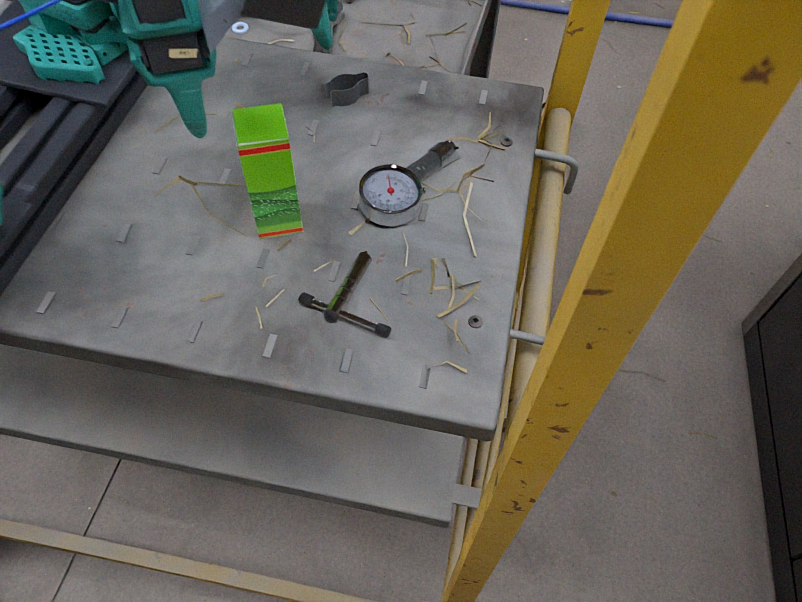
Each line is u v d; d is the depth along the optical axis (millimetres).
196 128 469
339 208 609
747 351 1603
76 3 582
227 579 1144
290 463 854
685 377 1597
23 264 569
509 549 1384
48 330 537
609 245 259
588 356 327
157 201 608
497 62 2171
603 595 1343
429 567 1363
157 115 665
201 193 614
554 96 713
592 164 1948
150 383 907
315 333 541
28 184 562
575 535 1402
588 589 1348
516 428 440
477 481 853
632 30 2267
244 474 845
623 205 241
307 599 1130
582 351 324
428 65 1034
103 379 909
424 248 587
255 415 886
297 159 639
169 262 574
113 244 582
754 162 1963
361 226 599
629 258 263
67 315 545
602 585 1353
